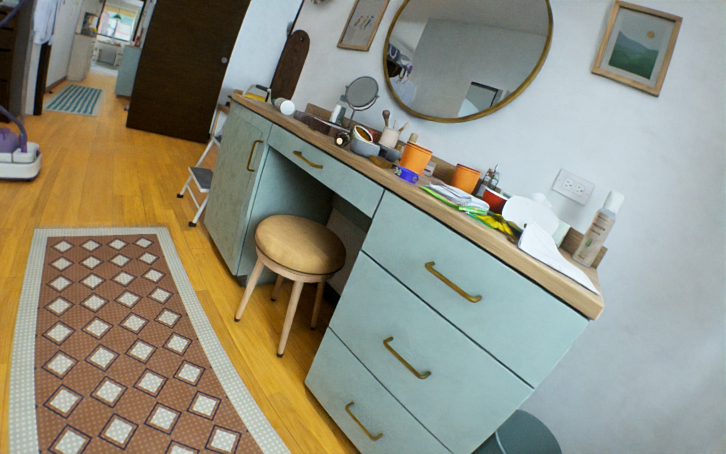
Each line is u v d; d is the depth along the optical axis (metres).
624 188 0.680
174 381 0.743
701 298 0.519
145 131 2.747
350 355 0.751
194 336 0.936
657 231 0.615
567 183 0.787
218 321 1.058
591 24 0.702
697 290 0.529
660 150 0.605
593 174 0.741
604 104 0.706
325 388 0.821
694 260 0.541
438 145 1.099
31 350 0.536
